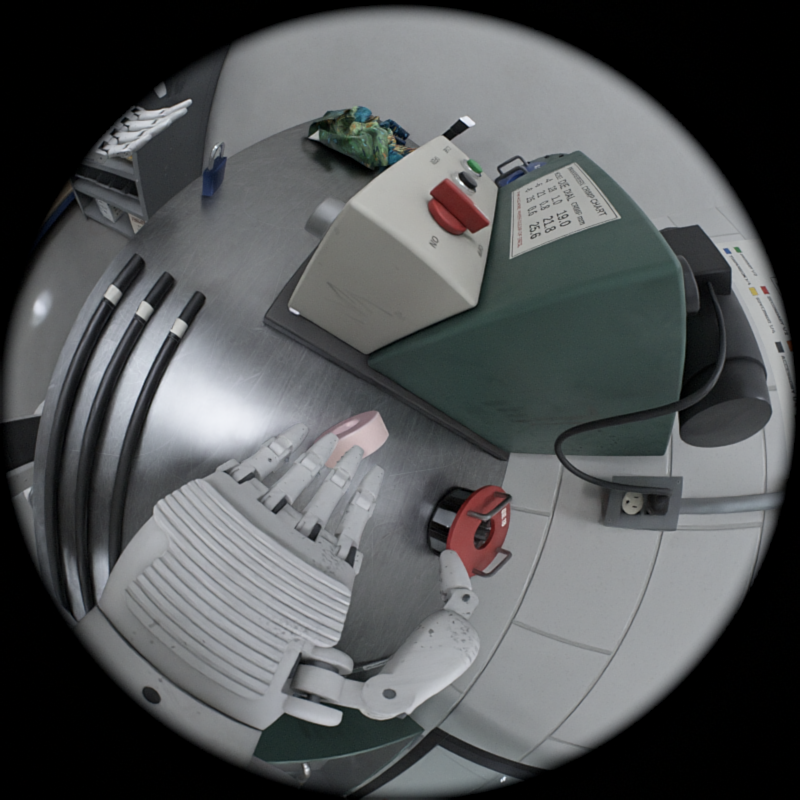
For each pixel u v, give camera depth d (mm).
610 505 238
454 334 171
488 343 165
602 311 95
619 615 155
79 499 76
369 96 277
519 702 151
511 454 469
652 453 197
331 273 163
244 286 214
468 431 365
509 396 225
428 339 191
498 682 208
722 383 69
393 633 283
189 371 182
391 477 304
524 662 210
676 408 93
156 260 148
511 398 227
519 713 131
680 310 60
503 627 284
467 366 204
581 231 99
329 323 233
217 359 200
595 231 90
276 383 235
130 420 133
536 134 272
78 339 92
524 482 417
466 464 383
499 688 197
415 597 312
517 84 154
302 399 250
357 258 142
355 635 249
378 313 194
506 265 148
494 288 149
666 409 100
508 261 148
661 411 103
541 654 202
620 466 279
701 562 89
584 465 335
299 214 248
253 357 222
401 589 299
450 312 165
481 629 309
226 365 205
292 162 234
